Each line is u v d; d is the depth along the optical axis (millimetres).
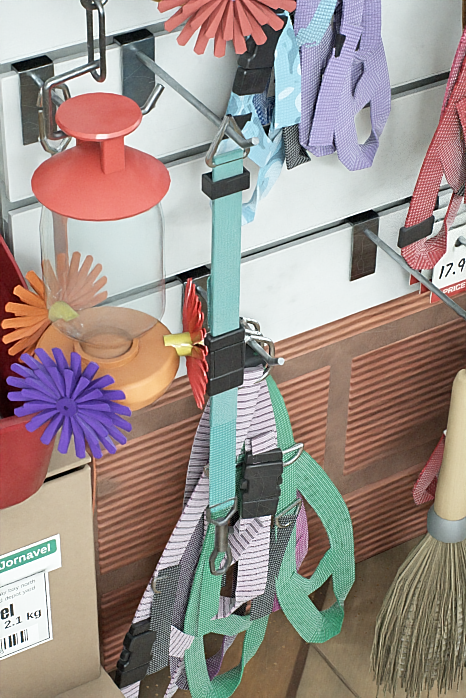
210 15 794
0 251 1068
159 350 940
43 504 1083
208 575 1288
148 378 920
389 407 1486
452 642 1346
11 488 1026
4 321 951
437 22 1204
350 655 1506
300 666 1495
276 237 1236
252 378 1188
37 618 1139
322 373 1412
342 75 1083
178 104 1120
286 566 1332
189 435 1367
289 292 1275
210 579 1292
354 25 1069
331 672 1490
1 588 1105
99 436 913
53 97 1028
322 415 1442
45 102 828
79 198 851
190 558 1284
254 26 807
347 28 1067
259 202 1208
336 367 1420
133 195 855
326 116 1096
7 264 1061
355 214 1280
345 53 1076
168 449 1362
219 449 1153
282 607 1353
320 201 1240
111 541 1387
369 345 1428
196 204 1177
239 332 1096
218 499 1182
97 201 850
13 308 950
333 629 1418
